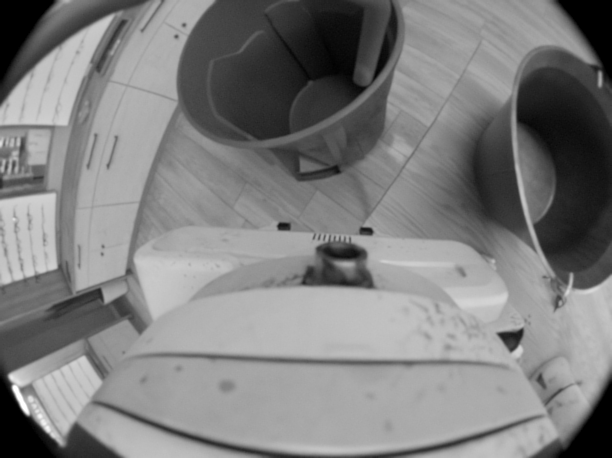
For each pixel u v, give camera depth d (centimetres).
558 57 10.3
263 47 72.8
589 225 17.9
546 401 23.5
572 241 20.7
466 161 36.4
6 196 57.4
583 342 26.1
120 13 65.6
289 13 58.8
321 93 111.3
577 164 20.7
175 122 149.3
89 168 100.7
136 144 126.1
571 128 18.7
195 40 50.3
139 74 92.8
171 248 10.7
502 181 22.1
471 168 36.3
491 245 36.9
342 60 91.4
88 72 75.4
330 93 109.9
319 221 125.7
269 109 99.8
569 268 17.2
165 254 8.5
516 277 35.3
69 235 106.2
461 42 81.9
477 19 72.5
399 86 100.5
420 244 12.9
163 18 75.9
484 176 29.5
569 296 29.3
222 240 12.6
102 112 87.5
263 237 13.3
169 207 161.6
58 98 67.3
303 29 69.2
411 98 99.8
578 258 17.5
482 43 29.1
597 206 16.3
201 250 11.5
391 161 109.1
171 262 8.0
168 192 160.0
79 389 113.5
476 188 36.6
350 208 119.4
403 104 101.8
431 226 40.7
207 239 12.6
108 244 149.4
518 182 15.9
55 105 68.1
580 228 20.0
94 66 76.4
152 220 171.4
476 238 37.9
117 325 187.8
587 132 15.2
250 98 84.4
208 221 150.0
